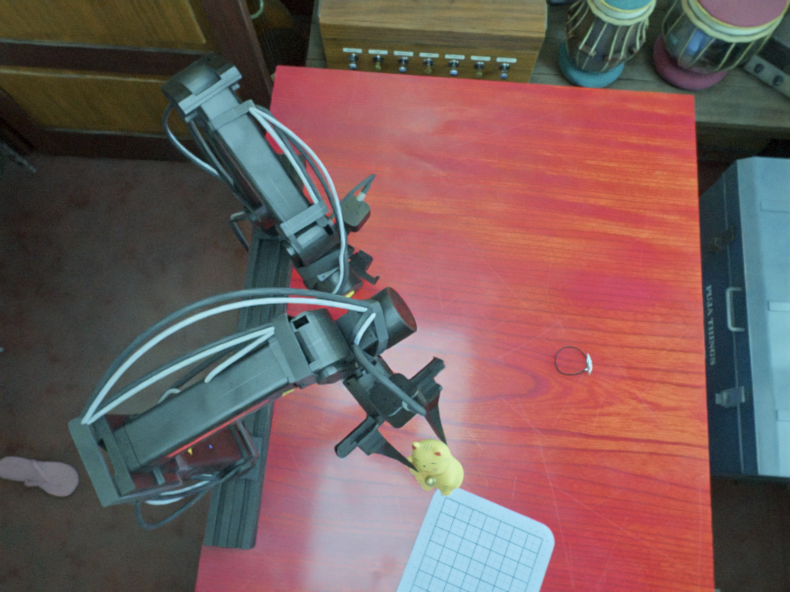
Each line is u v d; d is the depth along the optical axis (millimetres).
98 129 2102
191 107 784
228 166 956
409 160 1276
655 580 1068
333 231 879
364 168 1272
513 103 1308
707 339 1662
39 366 2088
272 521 1097
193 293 2149
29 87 1876
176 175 2265
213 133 814
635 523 1092
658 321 1185
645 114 1298
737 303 1520
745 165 1561
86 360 2092
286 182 846
